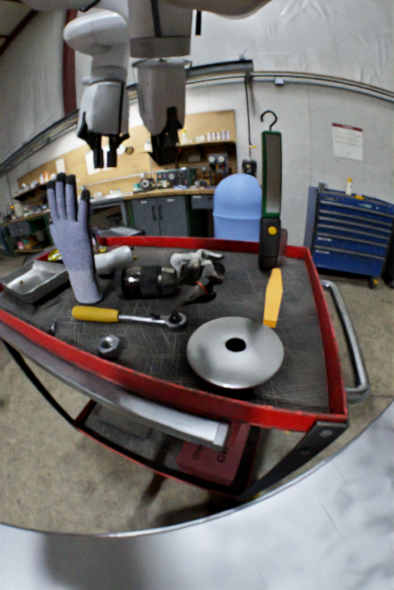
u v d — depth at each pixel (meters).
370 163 1.604
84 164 2.953
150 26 0.097
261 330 0.254
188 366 0.246
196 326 0.308
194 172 2.363
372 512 0.061
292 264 0.467
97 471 0.723
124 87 0.265
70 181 0.266
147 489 0.667
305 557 0.052
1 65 2.001
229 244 0.547
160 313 0.342
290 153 1.977
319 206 1.699
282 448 0.781
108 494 0.628
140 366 0.249
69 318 0.345
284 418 0.156
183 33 0.113
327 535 0.061
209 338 0.250
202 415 0.200
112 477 0.705
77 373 0.253
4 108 2.917
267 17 1.025
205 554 0.069
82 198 0.273
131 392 0.229
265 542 0.072
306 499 0.093
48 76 2.276
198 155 2.365
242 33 1.328
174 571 0.057
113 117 0.293
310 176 2.028
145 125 0.242
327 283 0.425
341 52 1.009
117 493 0.638
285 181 2.182
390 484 0.073
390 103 1.029
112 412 0.886
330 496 0.089
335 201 1.608
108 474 0.716
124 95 0.283
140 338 0.293
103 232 1.506
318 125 1.652
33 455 0.727
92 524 0.485
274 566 0.052
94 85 0.231
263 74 1.515
